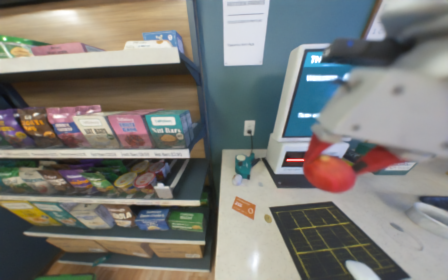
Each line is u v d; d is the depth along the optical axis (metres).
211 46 0.488
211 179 0.816
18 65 0.282
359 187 0.427
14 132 0.338
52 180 0.444
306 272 0.229
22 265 0.654
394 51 0.116
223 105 0.613
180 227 0.587
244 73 0.534
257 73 0.532
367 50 0.145
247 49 0.485
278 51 0.487
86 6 0.414
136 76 0.522
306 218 0.328
